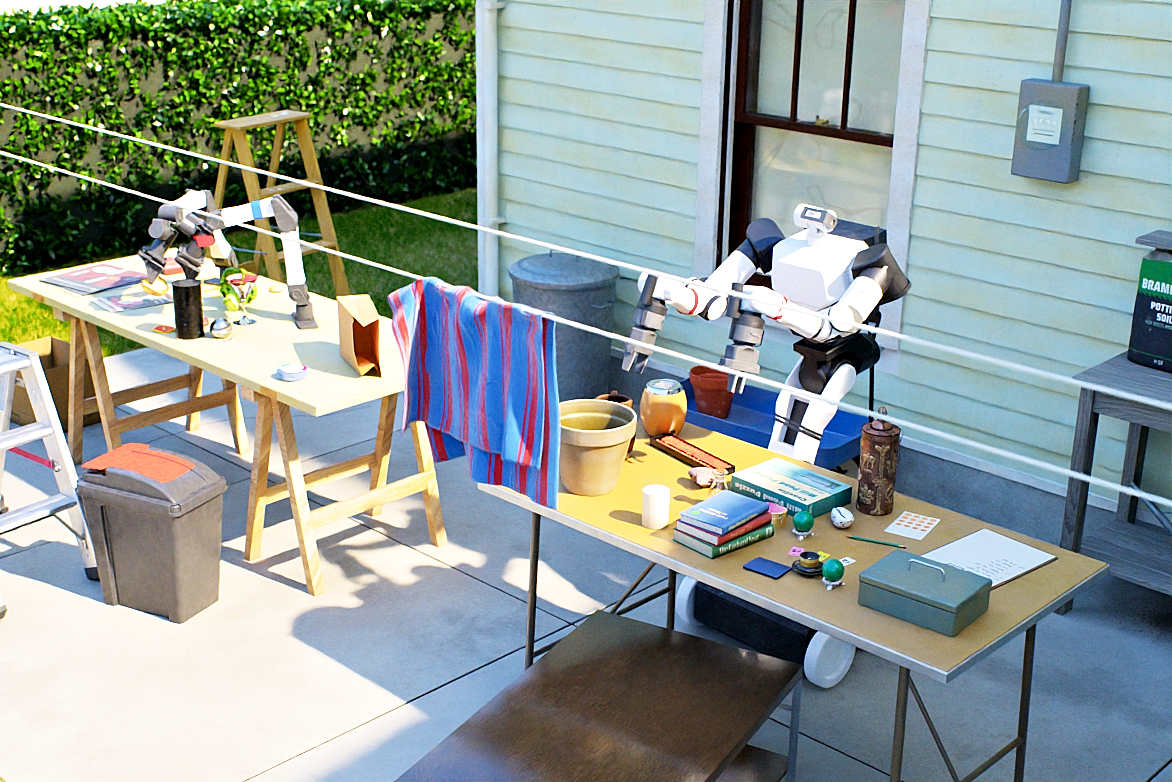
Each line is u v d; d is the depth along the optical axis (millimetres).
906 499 4214
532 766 3494
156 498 4854
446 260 9332
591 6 6656
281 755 4305
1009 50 5362
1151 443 5347
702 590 4929
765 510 3954
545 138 7056
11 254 8826
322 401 4822
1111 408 4878
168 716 4485
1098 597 5304
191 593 5013
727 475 4352
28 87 8698
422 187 11030
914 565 3641
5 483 6066
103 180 9178
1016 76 5370
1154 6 4984
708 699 3781
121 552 5025
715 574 3761
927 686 4721
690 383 6367
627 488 4252
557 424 2618
